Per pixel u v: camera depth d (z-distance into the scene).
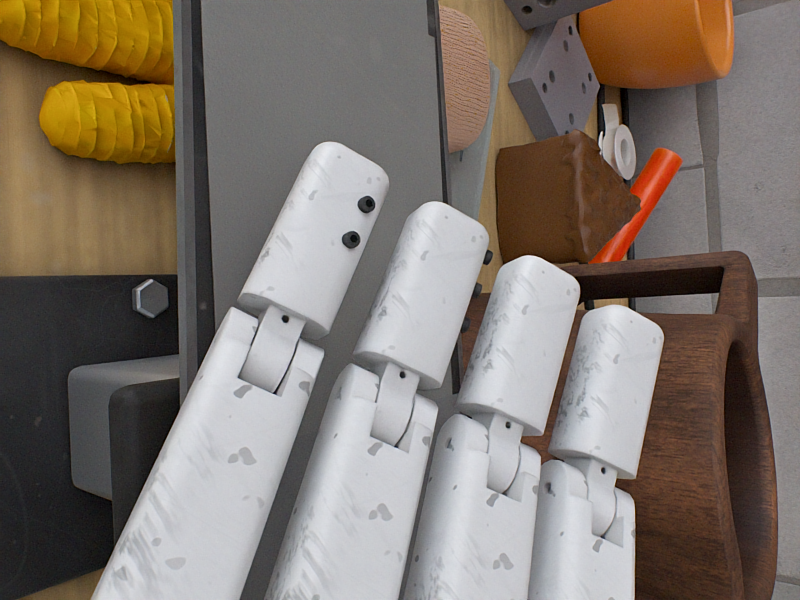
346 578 0.079
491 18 0.448
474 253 0.105
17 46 0.202
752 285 0.275
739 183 0.595
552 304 0.109
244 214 0.139
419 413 0.096
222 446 0.079
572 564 0.096
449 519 0.091
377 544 0.083
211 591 0.071
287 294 0.091
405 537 0.085
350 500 0.084
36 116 0.217
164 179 0.252
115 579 0.068
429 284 0.101
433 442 0.186
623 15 0.514
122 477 0.132
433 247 0.102
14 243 0.210
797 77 0.563
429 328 0.099
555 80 0.478
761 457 0.271
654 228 0.646
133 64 0.226
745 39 0.589
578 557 0.097
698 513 0.198
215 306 0.132
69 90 0.206
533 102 0.464
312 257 0.094
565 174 0.406
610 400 0.109
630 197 0.452
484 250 0.107
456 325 0.101
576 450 0.107
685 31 0.489
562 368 0.237
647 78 0.538
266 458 0.081
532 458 0.103
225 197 0.135
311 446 0.150
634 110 0.656
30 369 0.200
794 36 0.564
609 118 0.577
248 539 0.076
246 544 0.075
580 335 0.120
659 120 0.640
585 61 0.522
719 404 0.203
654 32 0.502
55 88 0.204
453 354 0.197
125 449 0.132
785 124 0.570
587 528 0.100
